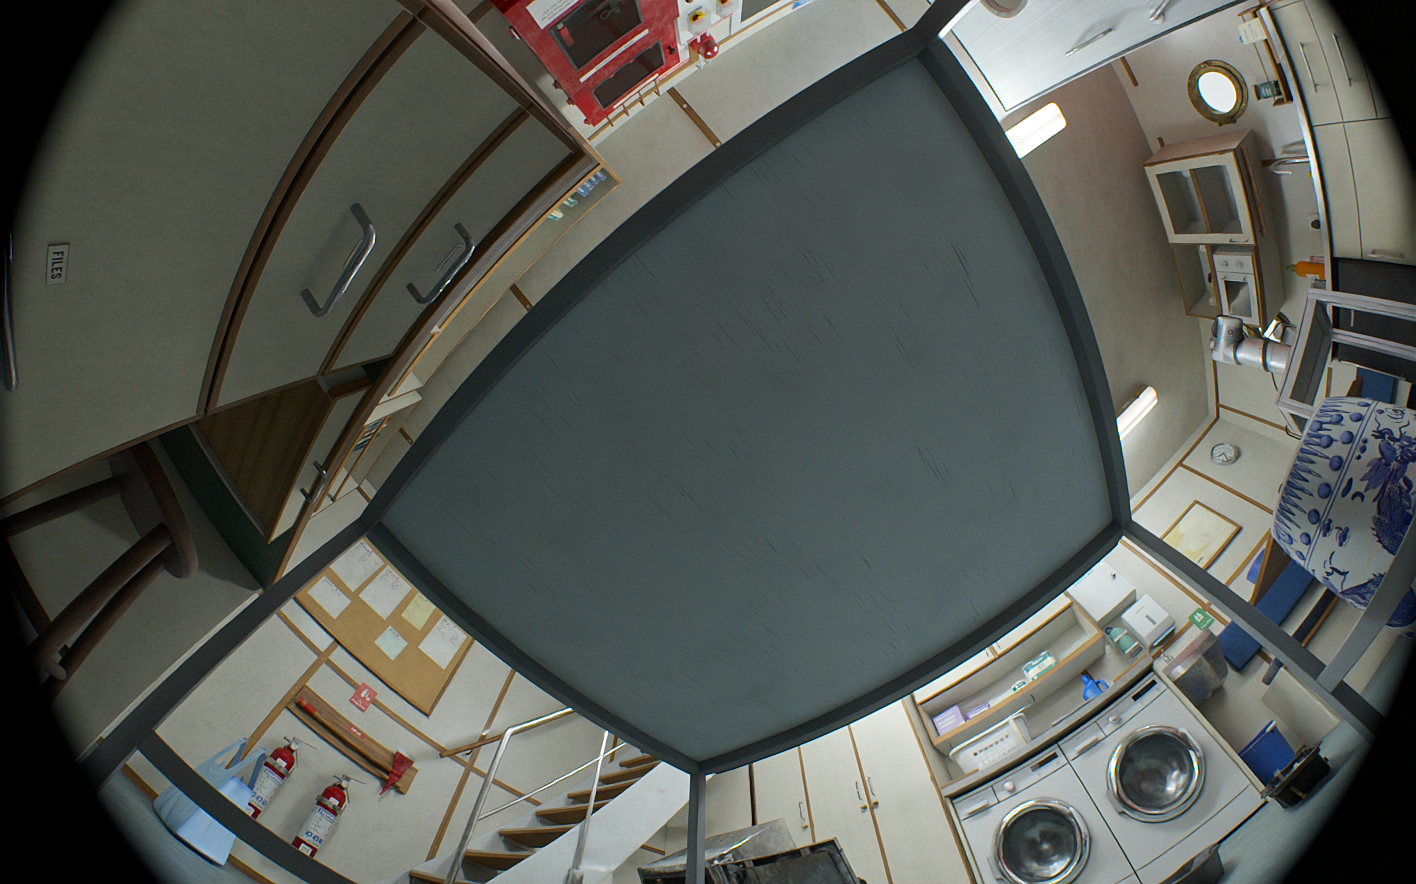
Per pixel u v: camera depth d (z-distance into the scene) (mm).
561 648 724
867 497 615
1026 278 506
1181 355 1879
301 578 427
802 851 812
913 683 735
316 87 121
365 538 1860
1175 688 938
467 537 637
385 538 619
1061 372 552
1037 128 1408
